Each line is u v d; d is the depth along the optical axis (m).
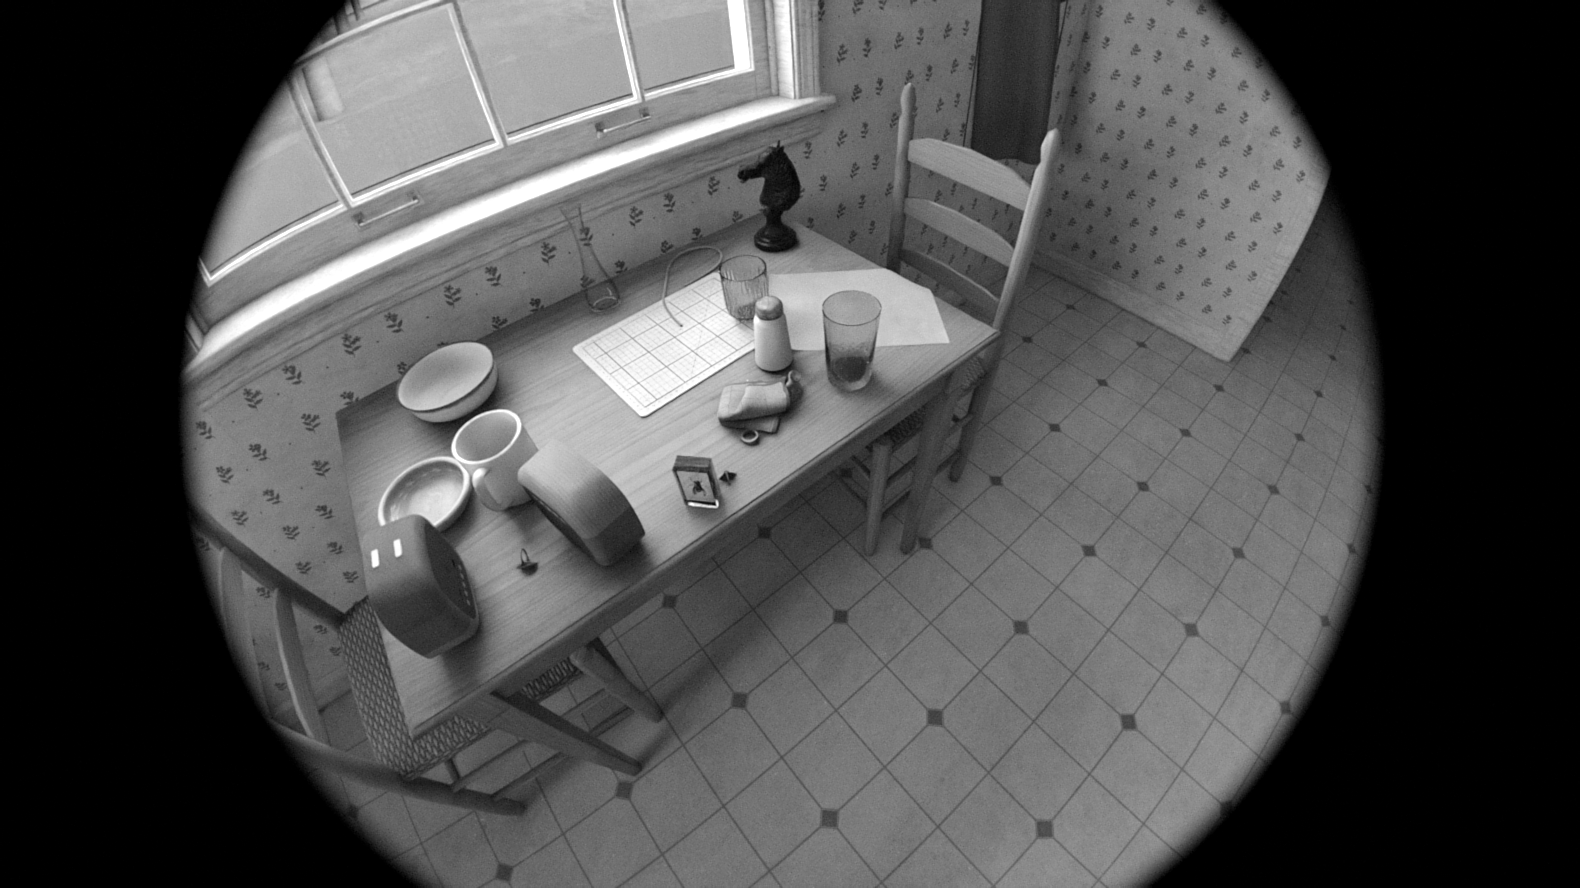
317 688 1.093
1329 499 1.332
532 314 0.919
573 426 0.726
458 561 0.553
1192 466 1.463
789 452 0.670
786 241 1.000
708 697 1.146
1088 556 1.307
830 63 1.070
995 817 0.943
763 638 1.230
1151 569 1.264
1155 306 1.872
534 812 0.991
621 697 0.914
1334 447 1.454
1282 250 1.414
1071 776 0.977
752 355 0.804
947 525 1.400
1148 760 0.974
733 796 1.007
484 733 0.723
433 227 0.785
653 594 0.660
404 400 0.718
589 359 0.819
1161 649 1.128
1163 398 1.651
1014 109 1.433
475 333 0.929
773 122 1.022
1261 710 0.993
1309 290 2.021
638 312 0.895
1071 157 1.849
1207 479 1.428
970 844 0.915
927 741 1.054
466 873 0.898
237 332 0.642
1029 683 1.114
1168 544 1.306
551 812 0.992
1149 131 1.581
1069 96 1.726
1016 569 1.301
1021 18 1.263
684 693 1.154
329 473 0.880
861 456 1.576
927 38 1.188
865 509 1.236
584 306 0.923
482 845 0.941
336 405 0.828
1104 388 1.699
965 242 1.051
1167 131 1.535
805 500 1.483
